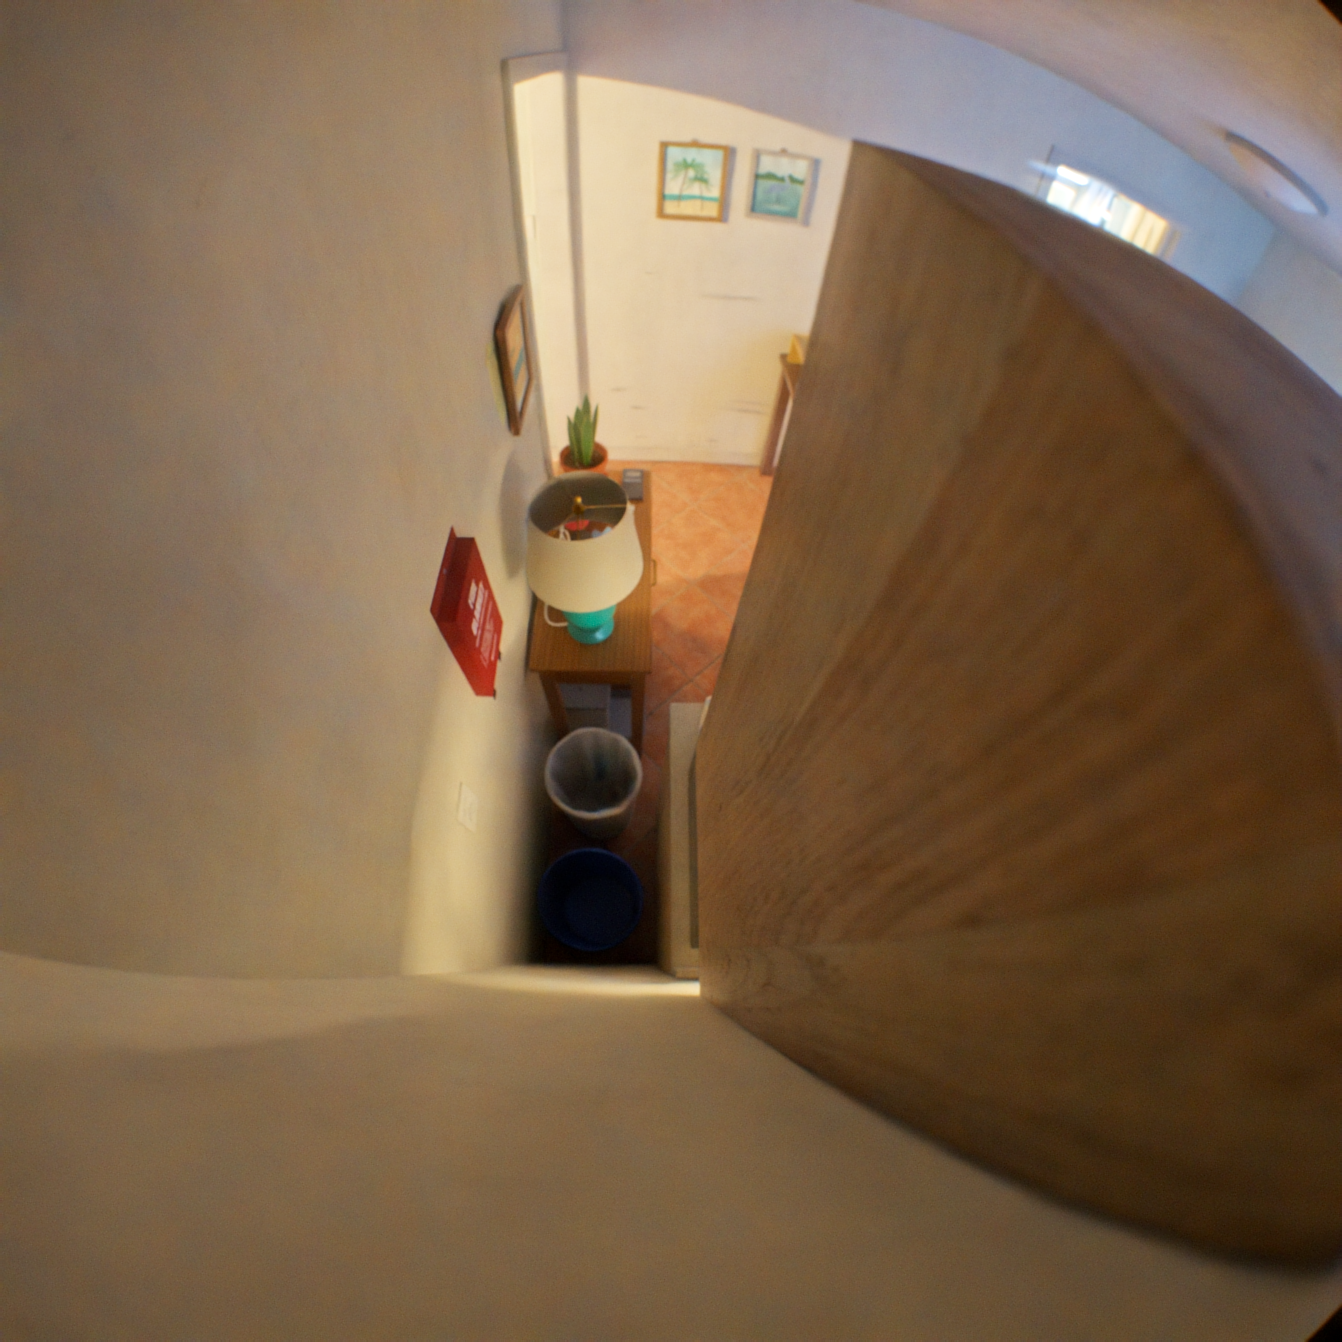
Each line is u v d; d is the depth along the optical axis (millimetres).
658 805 1859
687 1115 161
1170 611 62
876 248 154
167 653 282
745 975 367
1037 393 90
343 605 539
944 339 124
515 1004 485
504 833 1295
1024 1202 60
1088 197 2270
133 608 248
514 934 1352
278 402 378
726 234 1862
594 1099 181
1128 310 78
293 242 334
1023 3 376
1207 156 724
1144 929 60
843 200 176
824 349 222
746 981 362
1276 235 965
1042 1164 63
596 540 1119
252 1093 115
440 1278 51
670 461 3020
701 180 1643
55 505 176
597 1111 165
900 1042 136
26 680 165
